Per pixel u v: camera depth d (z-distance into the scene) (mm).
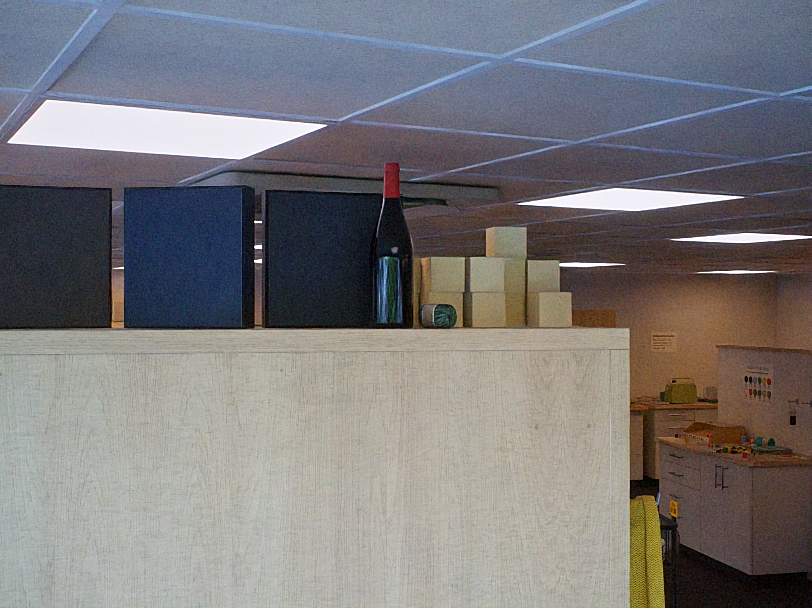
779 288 11772
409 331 1789
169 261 1867
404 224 1859
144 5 1399
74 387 1668
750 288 11745
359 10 1422
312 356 1754
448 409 1806
